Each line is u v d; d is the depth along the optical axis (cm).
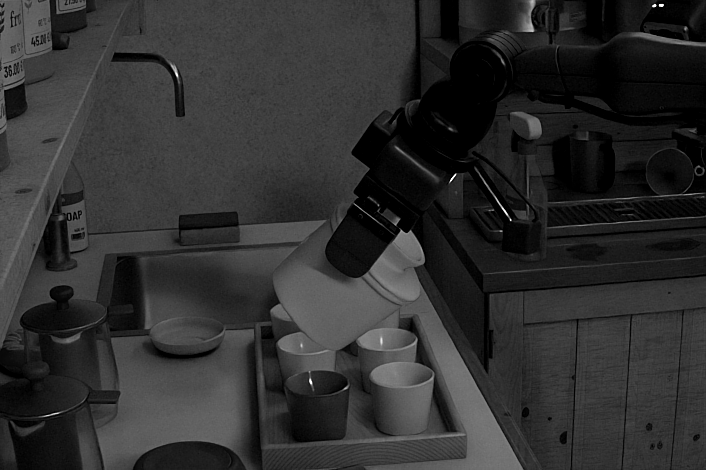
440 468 118.9
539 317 210.1
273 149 258.3
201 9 248.2
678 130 120.4
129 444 124.9
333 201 263.1
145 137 253.8
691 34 108.6
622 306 211.8
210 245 190.4
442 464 119.7
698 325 215.8
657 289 211.9
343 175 261.9
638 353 215.6
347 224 95.9
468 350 147.6
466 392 136.0
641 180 260.8
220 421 130.2
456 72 91.1
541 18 222.7
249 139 257.0
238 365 144.9
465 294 225.1
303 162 259.9
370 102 258.4
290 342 136.3
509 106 260.5
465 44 90.5
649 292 211.8
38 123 83.4
